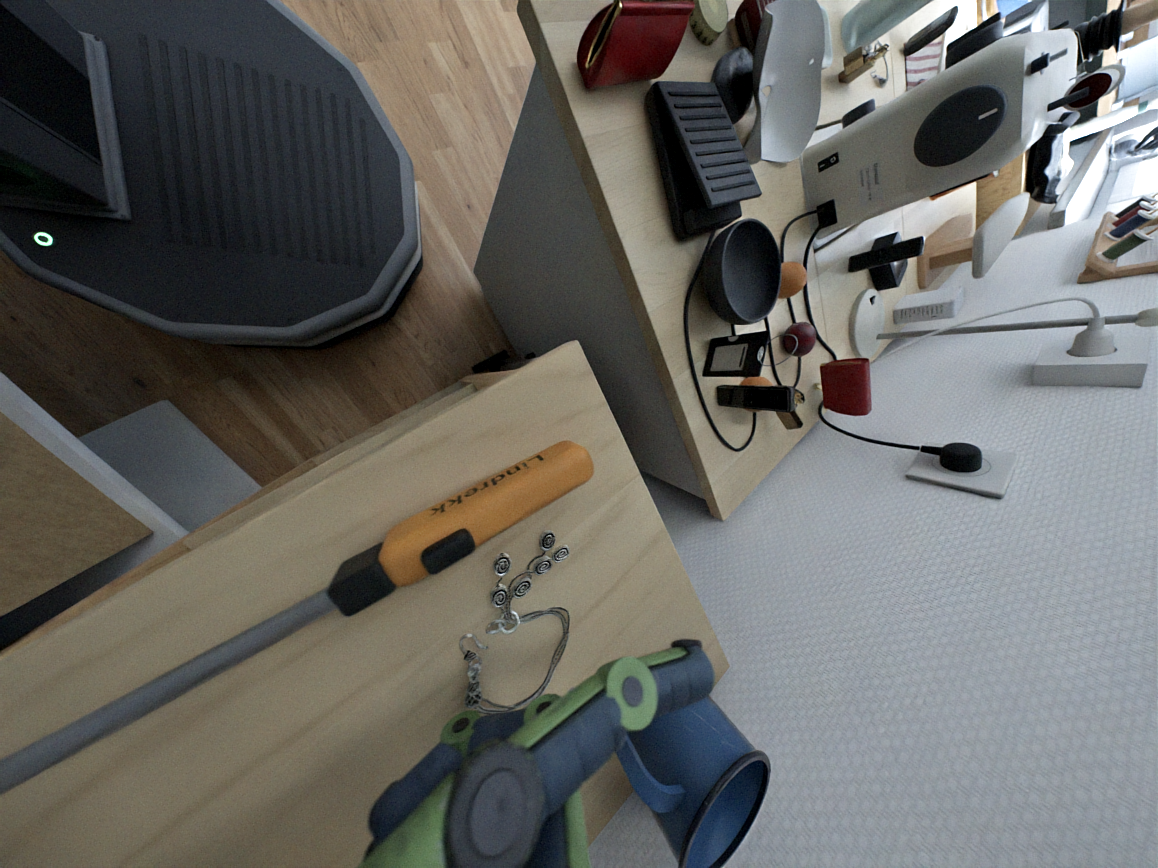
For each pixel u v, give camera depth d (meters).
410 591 0.143
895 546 0.332
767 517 0.440
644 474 0.677
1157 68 1.351
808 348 0.433
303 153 0.510
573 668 0.197
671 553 0.229
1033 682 0.211
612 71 0.253
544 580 0.178
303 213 0.520
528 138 0.346
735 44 0.341
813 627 0.303
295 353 0.728
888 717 0.230
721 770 0.167
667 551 0.226
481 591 0.160
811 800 0.213
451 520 0.122
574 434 0.175
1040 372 0.414
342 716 0.135
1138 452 0.298
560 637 0.189
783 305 0.454
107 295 0.427
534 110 0.314
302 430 0.754
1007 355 0.498
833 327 0.536
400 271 0.614
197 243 0.465
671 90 0.281
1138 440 0.307
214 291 0.481
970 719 0.211
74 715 0.095
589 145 0.276
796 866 0.192
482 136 0.860
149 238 0.439
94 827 0.099
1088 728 0.185
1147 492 0.269
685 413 0.382
